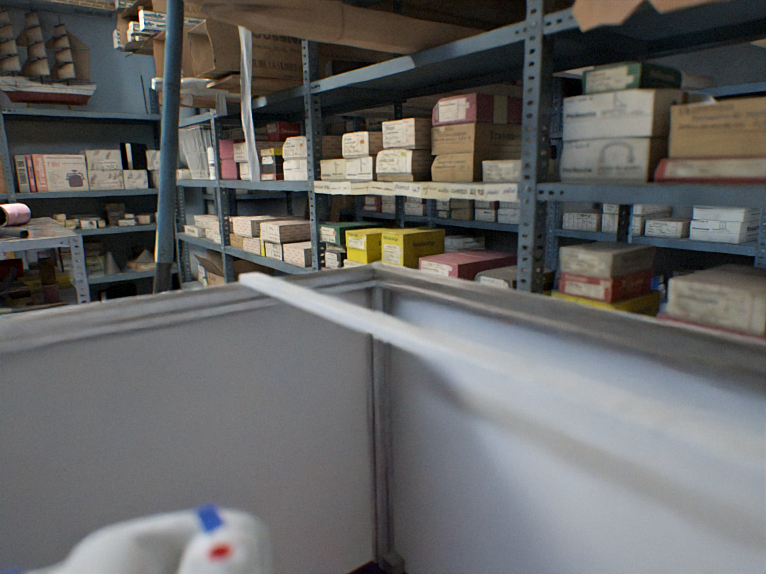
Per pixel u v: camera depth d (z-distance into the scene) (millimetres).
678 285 959
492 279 1306
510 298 831
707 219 2179
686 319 960
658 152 988
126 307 828
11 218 2244
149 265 3802
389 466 1224
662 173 937
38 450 820
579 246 1149
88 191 3478
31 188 3310
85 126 3853
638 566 763
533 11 2447
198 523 485
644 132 971
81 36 3754
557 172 1278
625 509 767
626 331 685
